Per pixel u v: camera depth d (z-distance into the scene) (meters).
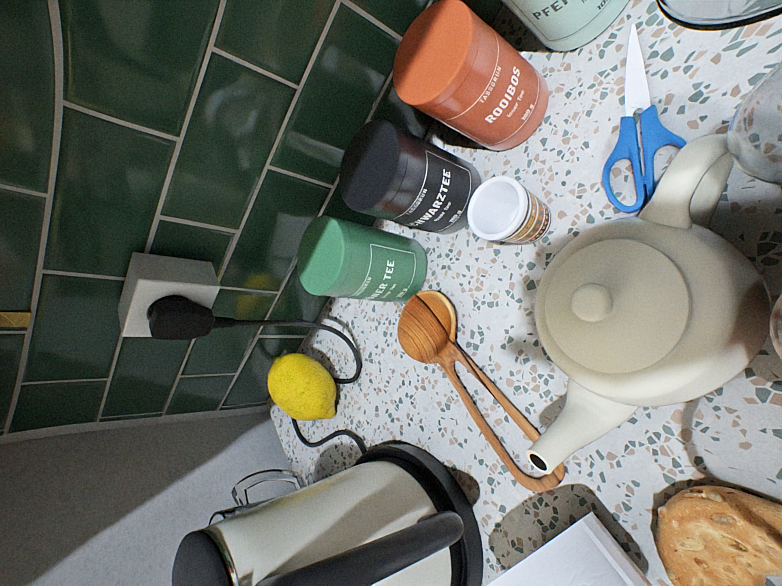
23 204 0.320
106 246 0.371
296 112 0.371
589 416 0.262
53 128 0.298
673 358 0.206
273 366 0.521
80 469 0.499
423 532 0.284
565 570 0.237
